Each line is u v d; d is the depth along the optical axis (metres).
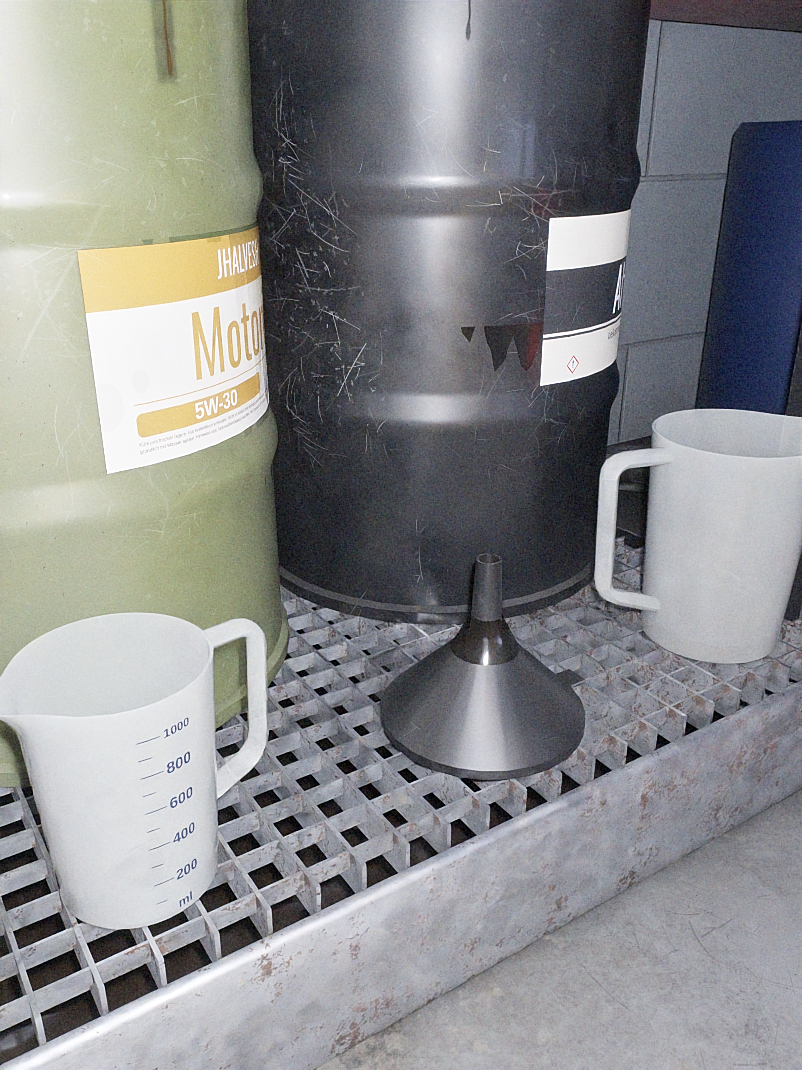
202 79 0.569
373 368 0.778
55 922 0.696
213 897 0.718
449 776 0.659
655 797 0.716
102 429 0.577
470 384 0.776
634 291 1.439
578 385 0.825
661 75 1.322
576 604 0.907
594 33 0.704
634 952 0.688
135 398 0.584
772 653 0.842
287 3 0.703
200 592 0.667
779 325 1.192
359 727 0.924
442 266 0.736
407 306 0.751
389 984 0.611
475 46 0.675
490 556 0.676
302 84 0.718
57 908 0.560
